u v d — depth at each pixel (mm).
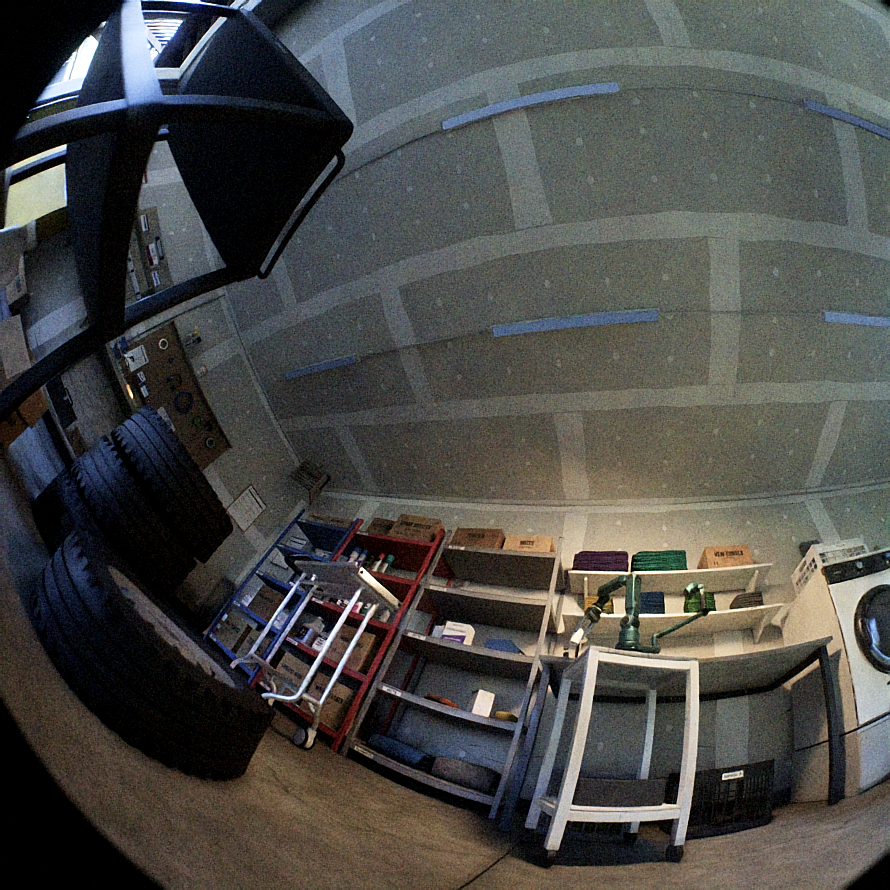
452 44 1142
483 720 1240
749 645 1470
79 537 230
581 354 2262
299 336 2818
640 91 1149
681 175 1408
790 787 524
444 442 3056
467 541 2444
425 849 324
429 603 2242
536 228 1857
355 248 2197
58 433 937
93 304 203
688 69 938
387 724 1528
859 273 1214
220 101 141
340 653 1709
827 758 423
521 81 1279
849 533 1724
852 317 1367
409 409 2948
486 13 944
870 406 1637
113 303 223
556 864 330
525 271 2038
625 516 2802
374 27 1028
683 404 2240
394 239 2100
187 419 2418
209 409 2659
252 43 186
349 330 2639
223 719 276
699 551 2256
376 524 2877
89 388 1266
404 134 1618
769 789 442
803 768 530
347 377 2938
